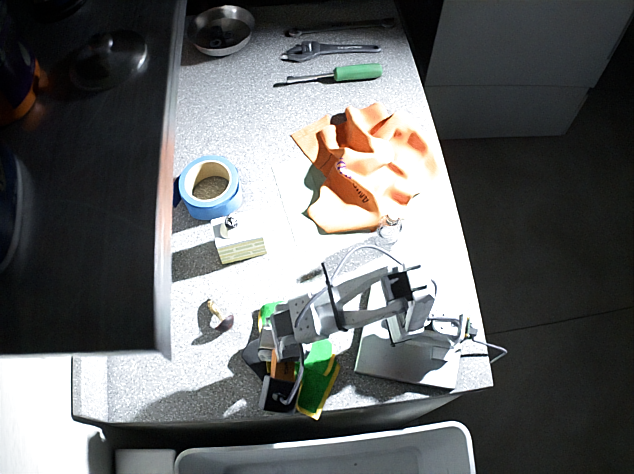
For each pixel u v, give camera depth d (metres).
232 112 0.979
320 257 0.849
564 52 1.551
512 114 1.881
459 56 1.572
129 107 0.350
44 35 0.394
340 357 0.778
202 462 0.867
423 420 1.592
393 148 0.931
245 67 1.030
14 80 0.321
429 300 0.536
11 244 0.293
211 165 0.885
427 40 1.591
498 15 1.401
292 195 0.897
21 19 0.408
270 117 0.971
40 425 0.551
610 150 2.042
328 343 0.778
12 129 0.348
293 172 0.917
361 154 0.874
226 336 0.794
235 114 0.976
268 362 0.753
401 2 1.836
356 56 1.040
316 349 0.767
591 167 2.001
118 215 0.313
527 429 1.560
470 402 1.611
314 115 0.972
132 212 0.314
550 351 1.673
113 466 0.763
